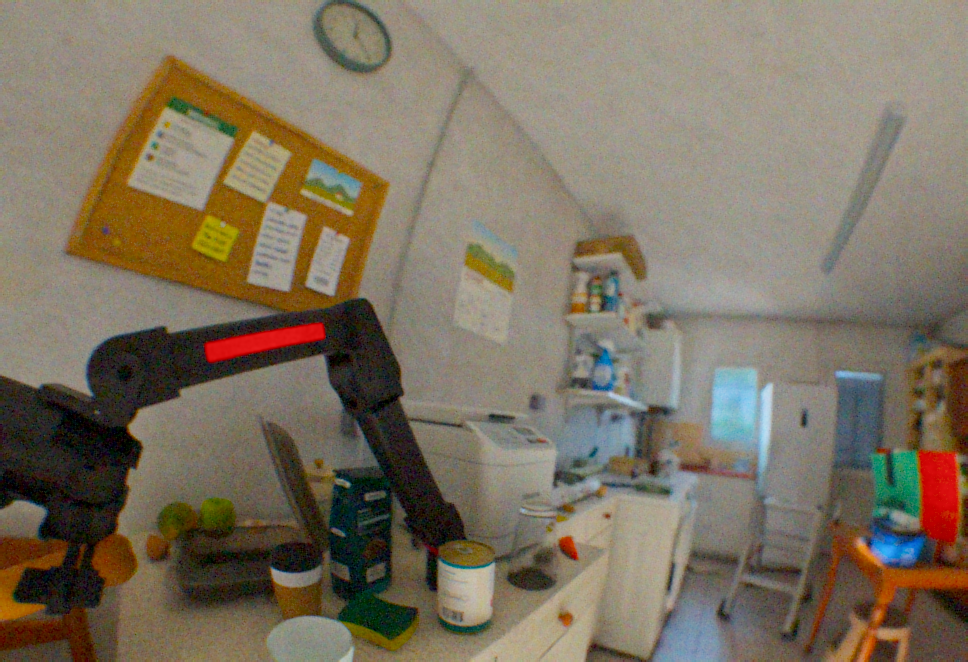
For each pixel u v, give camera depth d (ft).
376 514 1.377
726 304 10.041
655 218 6.181
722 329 11.219
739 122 3.318
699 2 1.778
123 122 0.624
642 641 4.456
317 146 1.767
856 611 3.149
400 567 1.702
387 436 1.228
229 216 1.368
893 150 2.657
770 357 10.375
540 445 2.475
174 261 1.126
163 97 0.743
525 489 2.223
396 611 1.142
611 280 5.458
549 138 4.281
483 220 3.713
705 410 11.266
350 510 1.245
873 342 8.633
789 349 10.077
